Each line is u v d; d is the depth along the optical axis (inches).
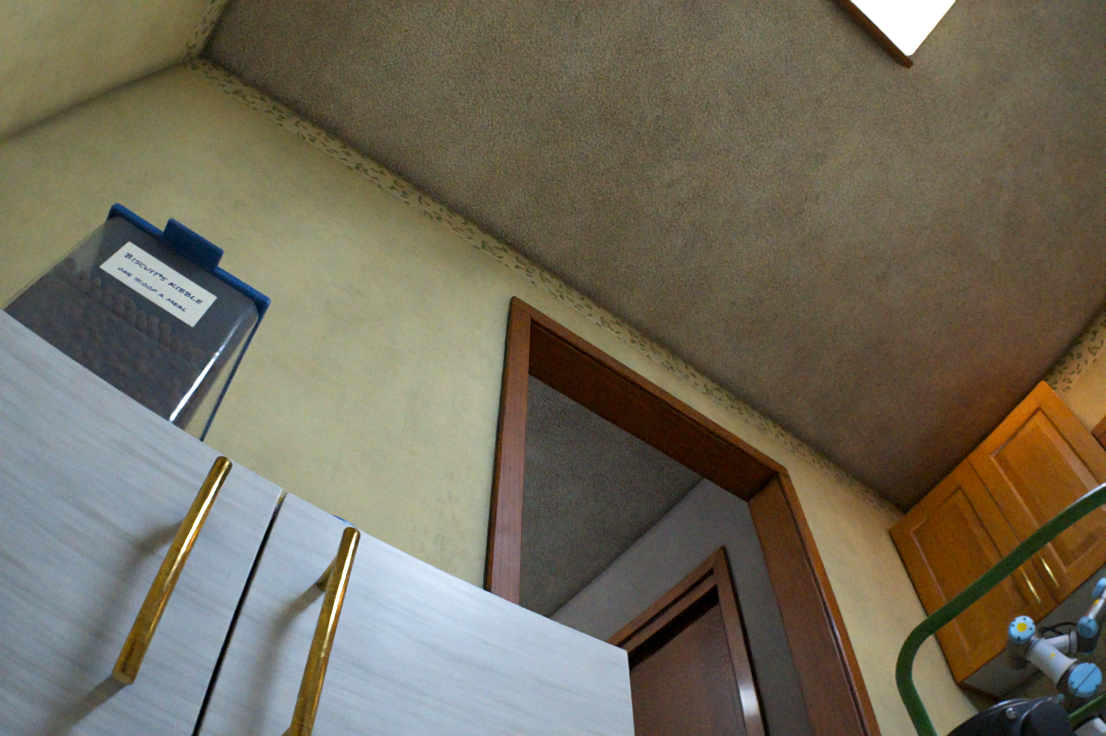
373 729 15.00
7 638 10.61
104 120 51.00
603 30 72.92
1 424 13.92
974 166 79.49
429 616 18.90
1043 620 65.64
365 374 50.01
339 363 49.04
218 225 51.49
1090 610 53.94
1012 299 88.92
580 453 100.94
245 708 13.36
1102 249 84.55
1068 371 91.26
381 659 16.78
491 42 73.52
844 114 77.03
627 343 85.35
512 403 58.25
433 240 73.63
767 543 78.23
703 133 78.67
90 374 17.07
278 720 13.66
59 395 15.84
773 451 89.30
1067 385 90.35
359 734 14.66
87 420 15.99
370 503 41.03
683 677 86.13
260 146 65.31
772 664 71.60
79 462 14.97
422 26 72.42
